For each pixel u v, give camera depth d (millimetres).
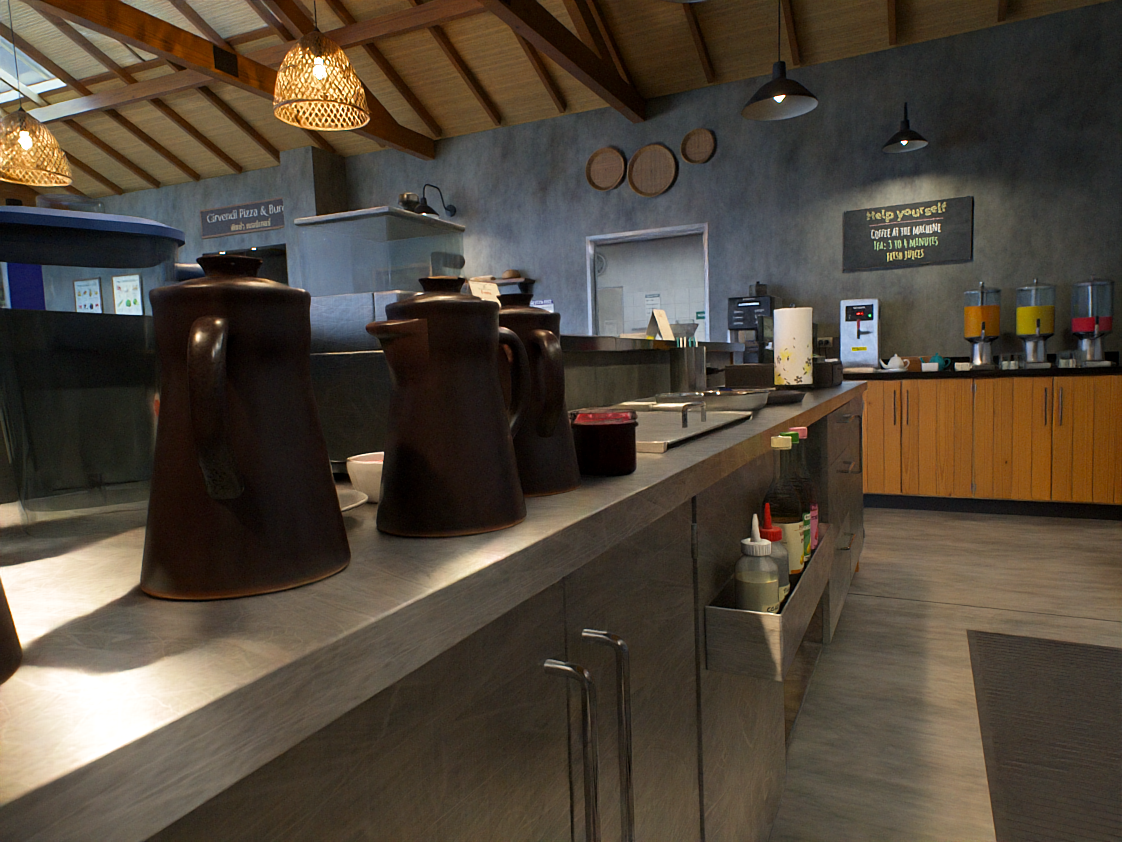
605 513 672
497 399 607
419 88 6412
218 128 7386
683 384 2538
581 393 2147
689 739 979
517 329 734
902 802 1761
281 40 6161
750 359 5542
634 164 6191
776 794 1527
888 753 1973
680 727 944
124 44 6535
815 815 1718
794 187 5677
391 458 594
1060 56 4932
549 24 4588
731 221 5897
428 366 581
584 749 600
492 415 598
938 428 4801
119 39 4419
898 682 2388
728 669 1032
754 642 1013
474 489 579
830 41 5354
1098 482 4472
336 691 367
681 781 947
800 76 5599
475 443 584
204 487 439
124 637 380
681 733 948
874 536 4279
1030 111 5019
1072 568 3567
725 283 5956
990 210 5155
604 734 723
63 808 255
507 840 557
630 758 668
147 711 296
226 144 7609
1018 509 4715
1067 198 4971
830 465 2404
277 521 449
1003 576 3467
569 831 653
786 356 2803
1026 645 2654
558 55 4775
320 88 4601
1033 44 4987
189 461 441
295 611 409
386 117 6422
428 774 469
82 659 354
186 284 447
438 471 575
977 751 1976
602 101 6217
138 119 7466
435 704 475
